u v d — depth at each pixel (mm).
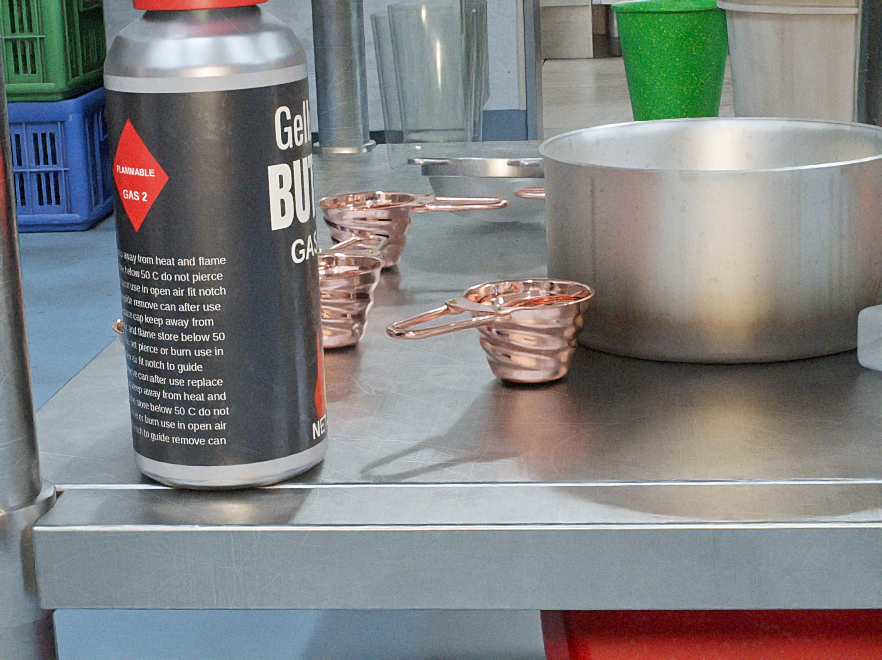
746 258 772
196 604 628
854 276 789
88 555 628
